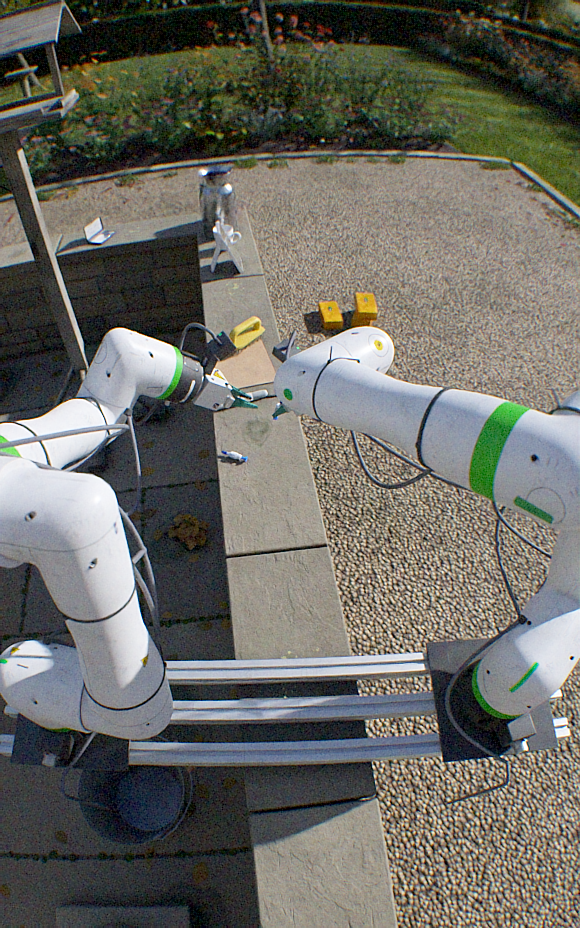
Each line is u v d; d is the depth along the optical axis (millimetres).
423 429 637
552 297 2604
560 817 1219
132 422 974
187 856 1351
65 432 603
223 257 2073
